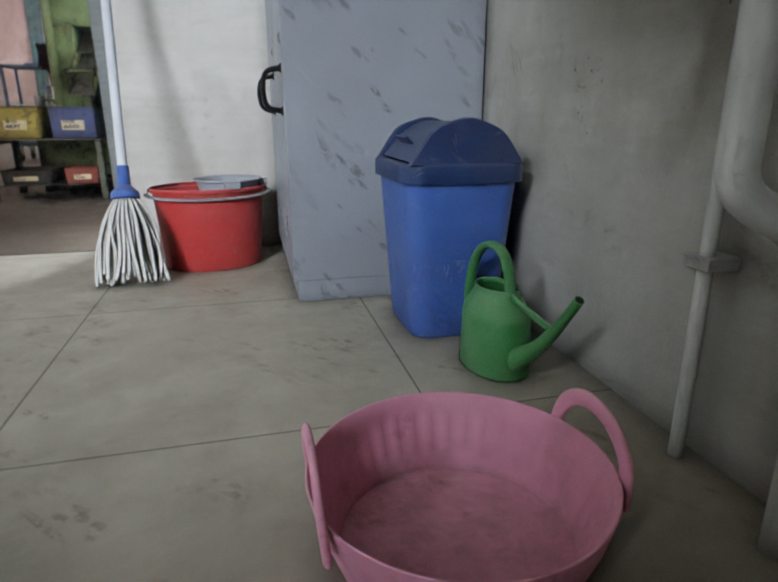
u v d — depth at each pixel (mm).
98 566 554
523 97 1126
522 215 1166
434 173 990
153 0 1625
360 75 1224
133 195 1443
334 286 1345
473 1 1239
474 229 1056
